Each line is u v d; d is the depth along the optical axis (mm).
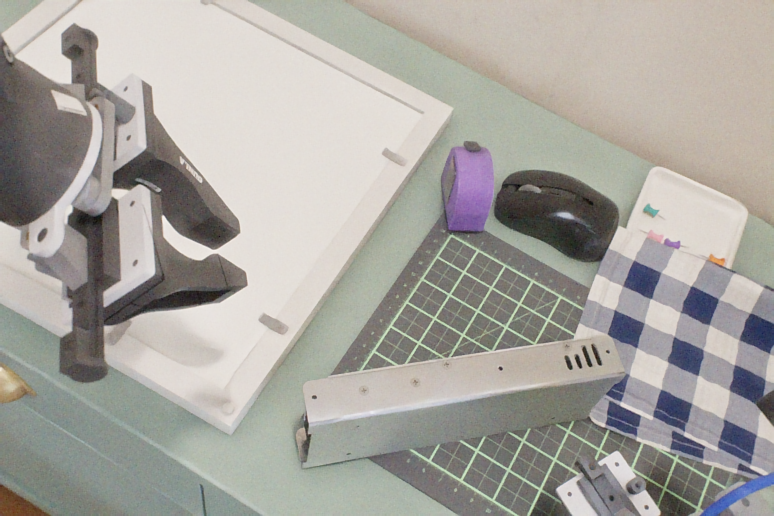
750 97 709
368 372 541
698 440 638
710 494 622
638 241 701
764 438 647
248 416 603
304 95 742
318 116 732
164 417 594
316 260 657
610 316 682
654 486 619
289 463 590
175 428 591
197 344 607
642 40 720
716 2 665
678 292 700
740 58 688
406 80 792
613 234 704
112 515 999
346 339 645
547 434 627
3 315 616
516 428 617
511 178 732
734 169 768
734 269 734
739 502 370
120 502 915
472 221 693
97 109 345
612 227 700
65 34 392
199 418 597
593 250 699
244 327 619
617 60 747
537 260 706
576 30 746
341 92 750
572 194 702
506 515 591
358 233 672
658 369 664
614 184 764
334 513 577
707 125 749
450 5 796
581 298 693
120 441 680
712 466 634
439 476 598
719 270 690
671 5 685
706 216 755
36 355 604
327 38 804
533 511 595
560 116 798
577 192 703
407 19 835
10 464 1099
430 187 732
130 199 341
